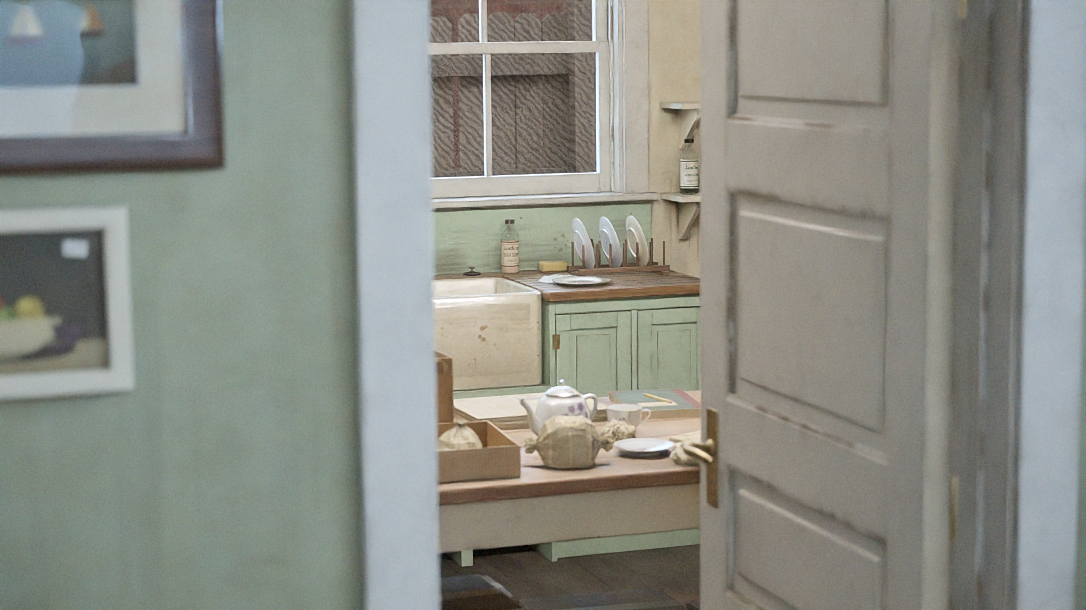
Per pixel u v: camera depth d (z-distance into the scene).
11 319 2.360
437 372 4.757
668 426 4.941
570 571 6.647
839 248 3.209
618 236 7.333
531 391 6.670
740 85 3.531
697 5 7.339
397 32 2.468
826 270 3.256
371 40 2.459
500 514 4.382
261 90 2.443
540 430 4.709
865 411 3.155
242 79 2.434
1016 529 2.853
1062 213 2.806
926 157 2.923
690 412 5.049
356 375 2.526
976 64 2.854
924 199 2.935
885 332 3.095
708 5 3.627
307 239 2.484
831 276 3.241
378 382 2.515
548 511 4.417
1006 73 2.804
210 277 2.451
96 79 2.368
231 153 2.441
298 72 2.455
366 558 2.539
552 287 6.750
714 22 3.606
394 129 2.482
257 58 2.437
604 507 4.459
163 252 2.429
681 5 7.319
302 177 2.473
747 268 3.543
